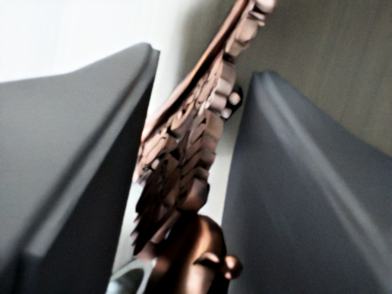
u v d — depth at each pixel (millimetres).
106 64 92
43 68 124
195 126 105
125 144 79
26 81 77
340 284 60
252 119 103
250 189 95
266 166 90
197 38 119
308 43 117
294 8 116
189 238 91
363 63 117
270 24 117
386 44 116
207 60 113
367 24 115
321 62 118
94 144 66
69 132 65
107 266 94
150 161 113
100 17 120
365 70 118
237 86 110
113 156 71
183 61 121
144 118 97
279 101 96
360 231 61
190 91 116
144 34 120
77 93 77
